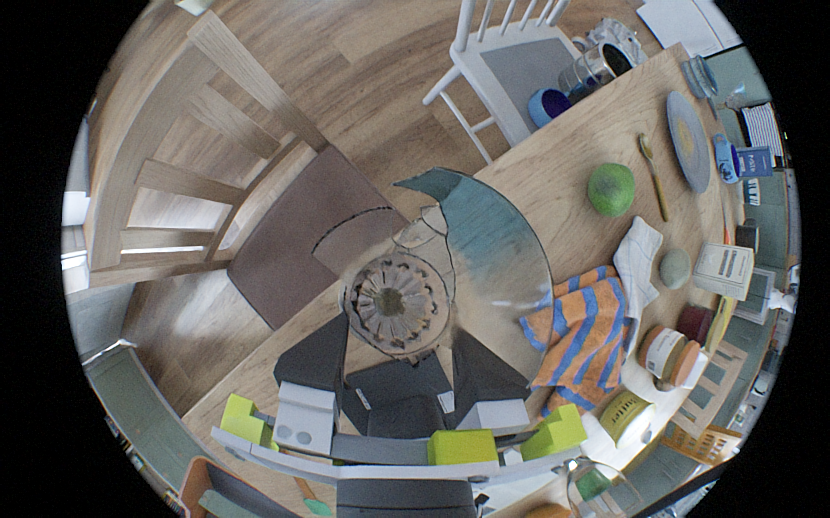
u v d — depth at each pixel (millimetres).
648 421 266
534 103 515
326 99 925
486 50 540
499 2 955
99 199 103
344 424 276
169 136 804
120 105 626
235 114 270
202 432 249
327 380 92
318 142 506
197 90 176
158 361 881
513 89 554
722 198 340
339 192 537
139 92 676
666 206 293
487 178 269
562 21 1002
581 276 280
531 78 556
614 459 372
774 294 507
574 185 282
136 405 554
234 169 899
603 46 388
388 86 951
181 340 910
